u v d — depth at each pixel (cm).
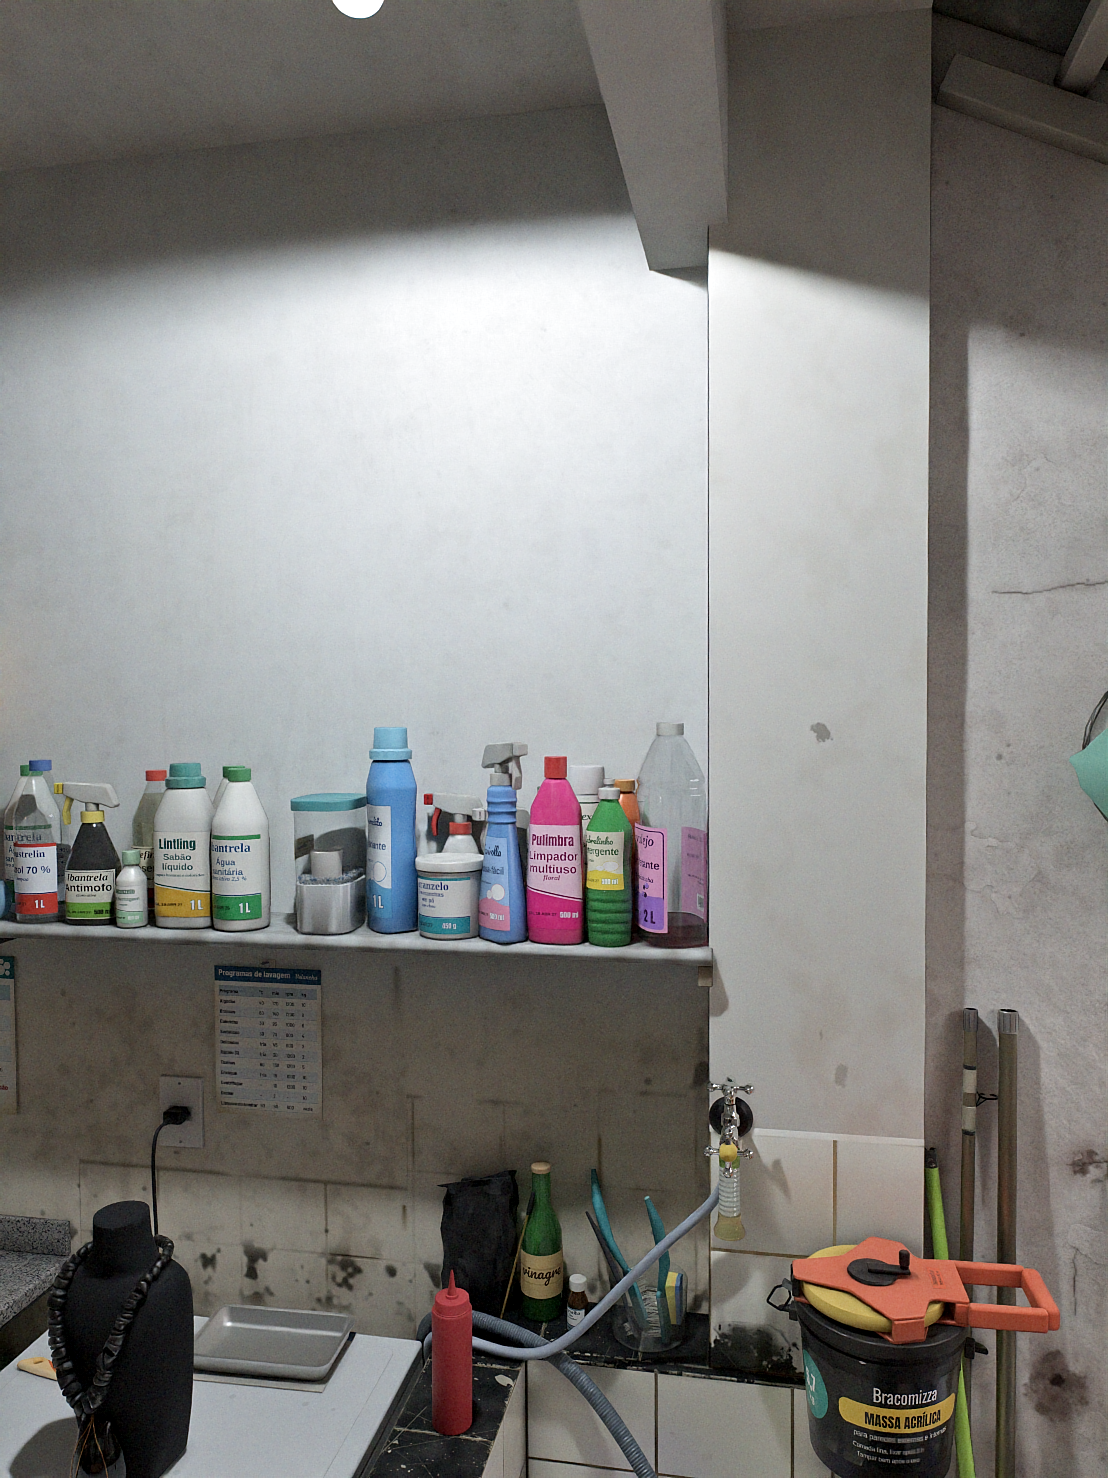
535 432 168.1
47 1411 151.9
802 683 148.2
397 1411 156.6
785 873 149.6
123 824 184.2
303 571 176.3
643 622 166.0
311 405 174.9
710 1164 152.9
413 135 170.0
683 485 164.1
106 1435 133.4
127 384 181.0
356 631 175.0
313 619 176.3
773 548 148.3
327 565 175.4
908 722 145.8
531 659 169.6
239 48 149.7
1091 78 137.7
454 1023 174.3
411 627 173.2
